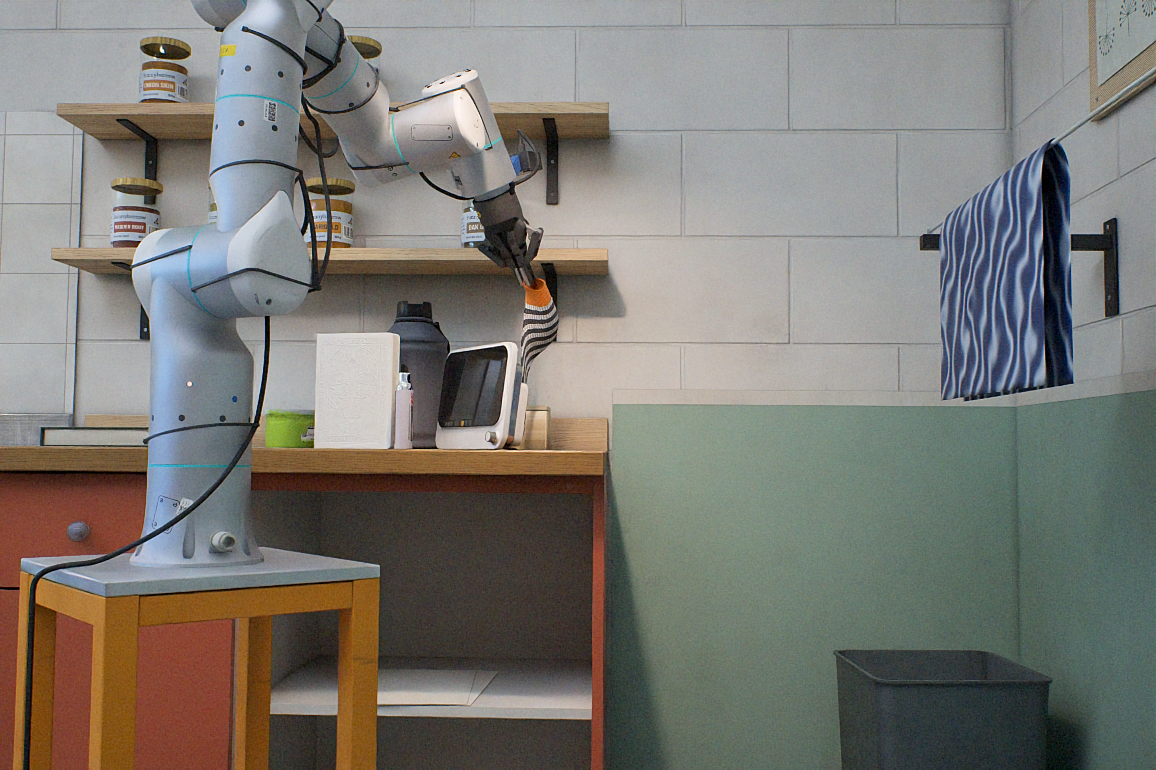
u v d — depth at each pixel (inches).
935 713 75.09
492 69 95.30
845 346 92.87
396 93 95.48
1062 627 82.11
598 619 72.54
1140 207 70.34
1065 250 53.77
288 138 55.77
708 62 94.67
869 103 93.97
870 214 93.43
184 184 95.68
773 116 94.20
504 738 91.15
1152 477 68.44
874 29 94.32
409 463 71.39
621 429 93.08
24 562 56.42
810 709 91.21
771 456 92.51
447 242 94.57
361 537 92.52
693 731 91.44
